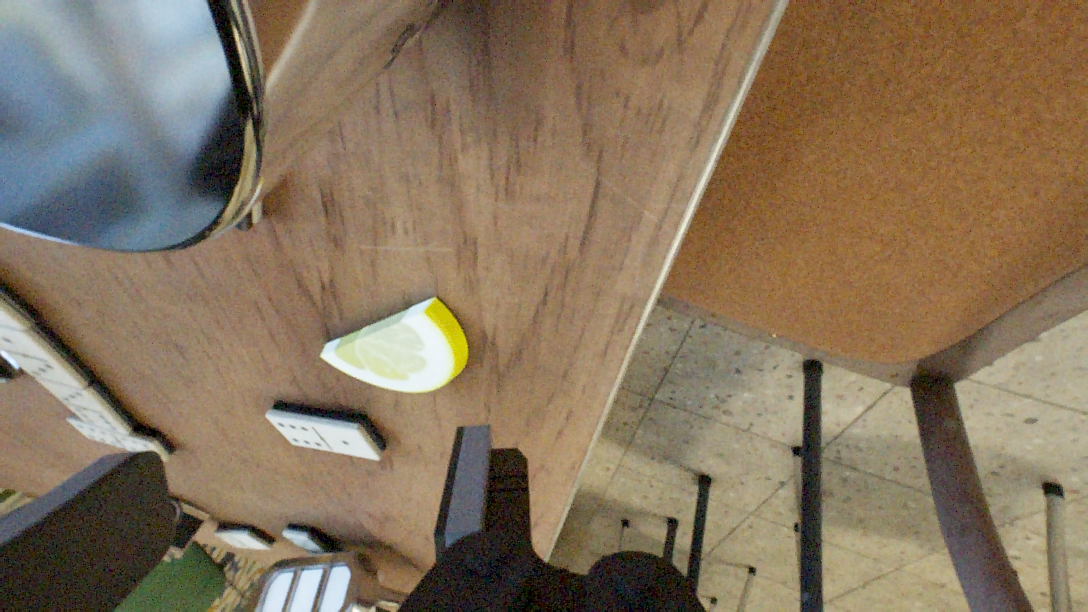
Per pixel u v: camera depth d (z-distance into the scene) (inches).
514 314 6.55
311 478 12.95
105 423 13.05
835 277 18.59
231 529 18.13
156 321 9.43
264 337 8.77
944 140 14.80
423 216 5.84
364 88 2.68
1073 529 53.44
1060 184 14.94
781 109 15.32
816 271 18.64
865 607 77.26
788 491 63.28
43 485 20.79
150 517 4.53
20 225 2.70
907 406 48.52
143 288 8.74
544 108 4.54
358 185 5.80
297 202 6.27
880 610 76.46
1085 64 13.21
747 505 68.14
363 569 14.60
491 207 5.46
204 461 14.31
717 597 91.08
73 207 2.47
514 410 8.14
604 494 77.79
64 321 10.41
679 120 4.28
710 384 54.16
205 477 15.32
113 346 10.66
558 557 100.68
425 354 7.31
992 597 17.00
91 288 9.21
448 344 6.99
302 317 8.01
